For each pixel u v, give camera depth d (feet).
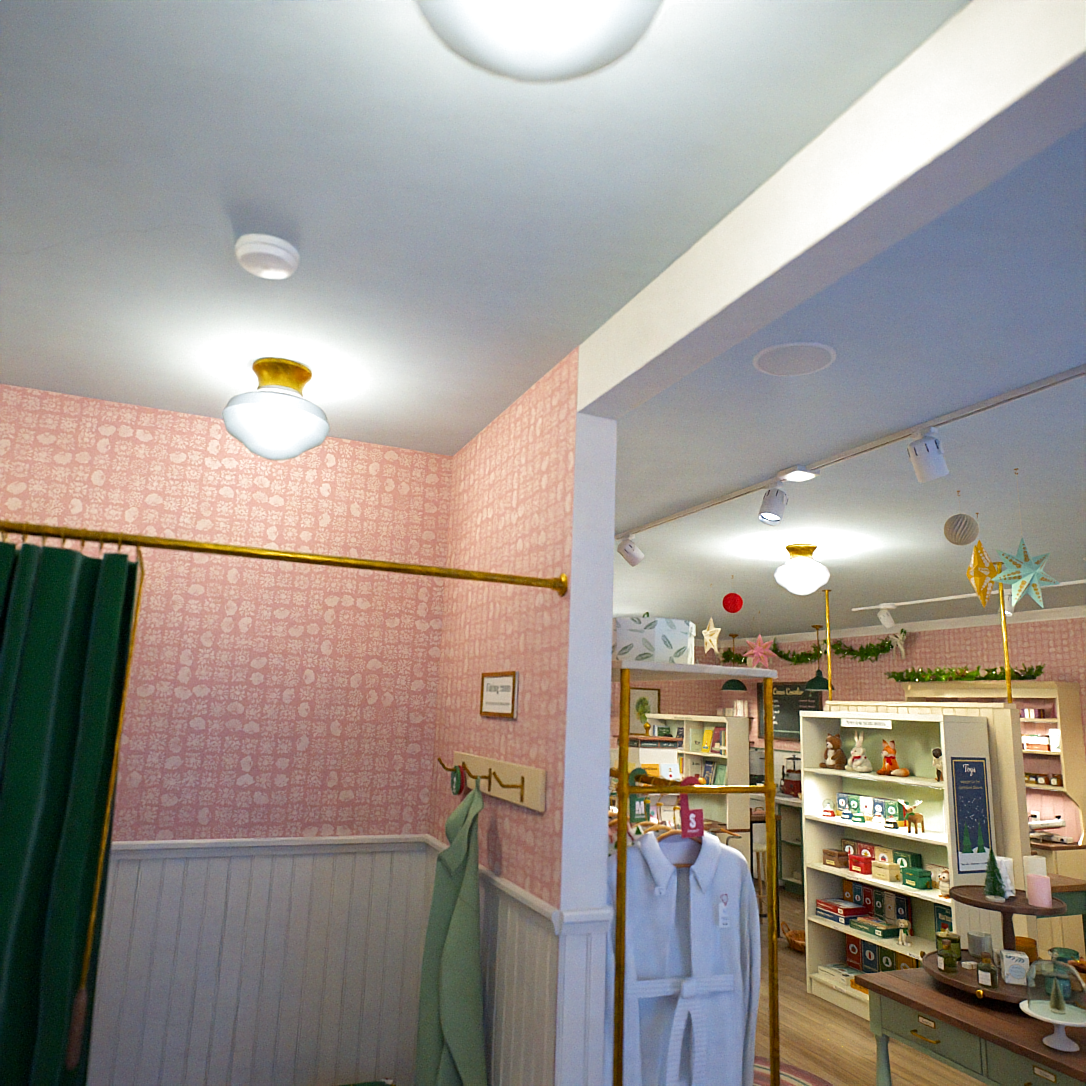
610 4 2.715
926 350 6.939
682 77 4.064
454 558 9.819
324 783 9.126
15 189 5.199
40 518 8.475
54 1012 4.772
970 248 5.426
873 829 16.296
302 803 8.998
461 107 4.329
